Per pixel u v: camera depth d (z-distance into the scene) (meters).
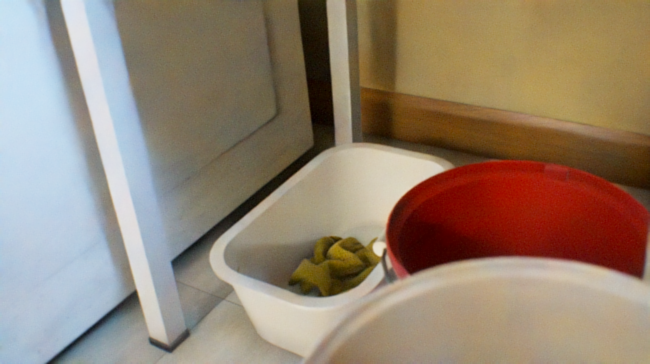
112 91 0.627
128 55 0.765
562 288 0.370
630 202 0.609
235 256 0.791
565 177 0.660
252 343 0.794
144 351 0.797
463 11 1.023
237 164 0.977
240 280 0.718
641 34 0.901
